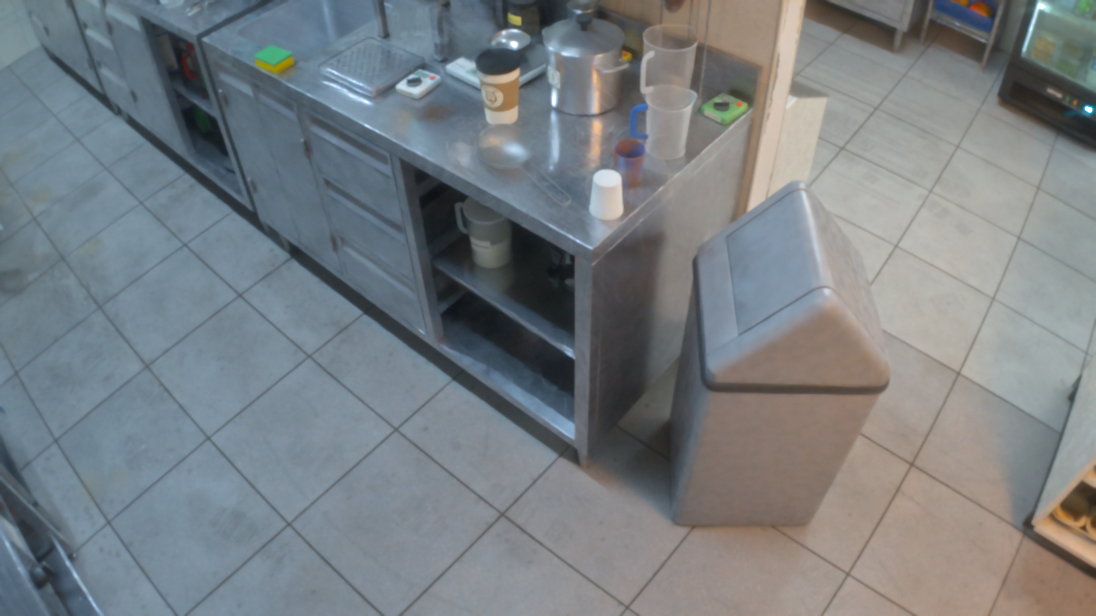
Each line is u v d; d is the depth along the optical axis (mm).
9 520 1243
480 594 1783
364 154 1742
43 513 1787
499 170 1517
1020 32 2894
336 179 1906
